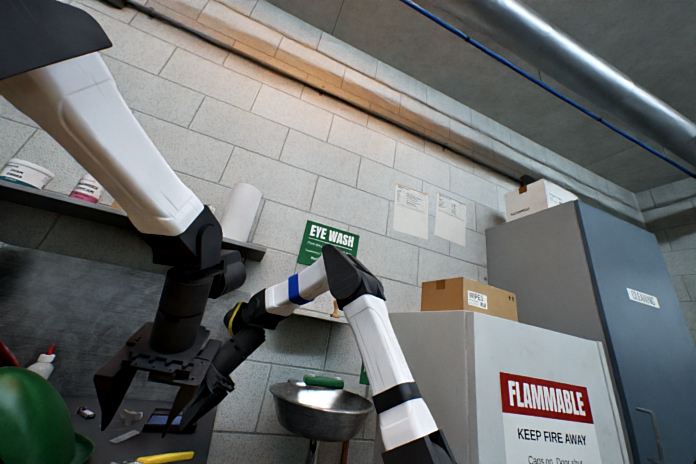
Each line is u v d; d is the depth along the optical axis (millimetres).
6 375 422
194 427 634
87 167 250
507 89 1812
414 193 1490
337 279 466
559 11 1381
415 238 1389
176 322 340
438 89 1899
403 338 1021
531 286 1245
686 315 2075
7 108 912
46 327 763
